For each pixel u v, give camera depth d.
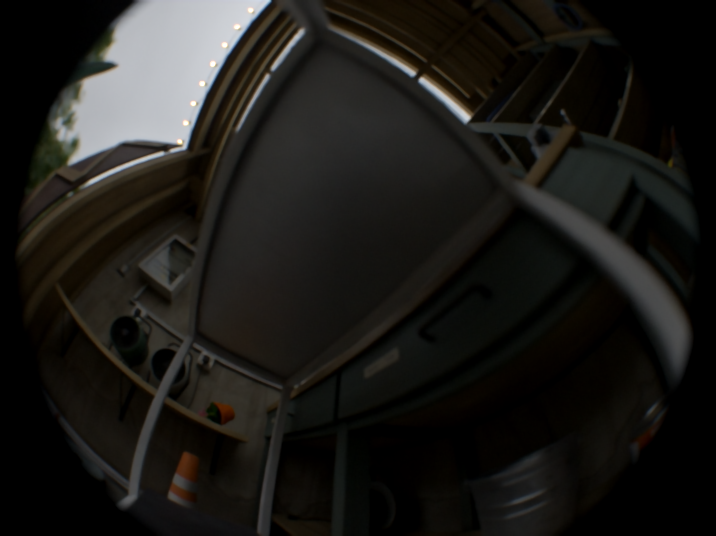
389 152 0.284
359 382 0.438
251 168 0.295
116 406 0.343
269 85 0.204
